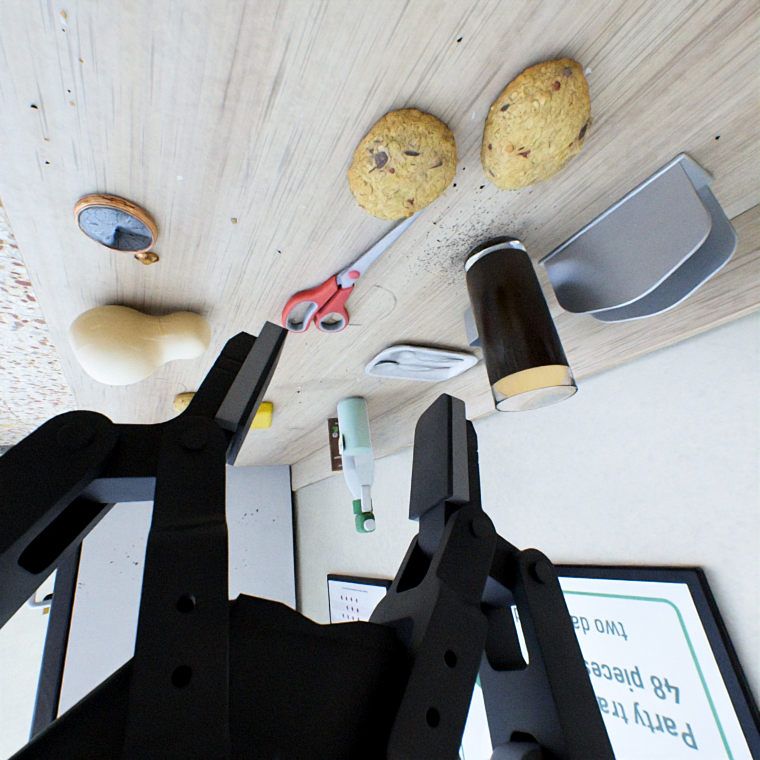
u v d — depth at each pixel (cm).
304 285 36.0
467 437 11.4
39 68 17.7
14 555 5.6
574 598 46.4
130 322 33.0
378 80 20.1
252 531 120.6
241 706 5.5
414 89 20.7
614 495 44.9
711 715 34.8
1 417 286.6
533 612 8.3
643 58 20.7
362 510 61.2
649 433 42.3
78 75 18.2
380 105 21.3
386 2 17.1
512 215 30.7
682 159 26.9
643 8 18.5
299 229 29.2
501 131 21.5
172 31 17.1
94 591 95.4
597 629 43.8
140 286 33.1
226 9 16.6
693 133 25.6
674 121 24.5
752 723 32.6
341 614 95.9
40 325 183.5
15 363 214.3
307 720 5.7
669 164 27.4
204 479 7.0
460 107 21.9
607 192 29.6
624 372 45.1
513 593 8.8
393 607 8.6
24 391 249.5
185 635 5.2
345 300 37.3
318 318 40.0
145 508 107.5
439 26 18.2
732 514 35.9
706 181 29.2
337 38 18.1
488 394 57.3
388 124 21.2
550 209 30.6
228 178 24.4
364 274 35.5
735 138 26.4
